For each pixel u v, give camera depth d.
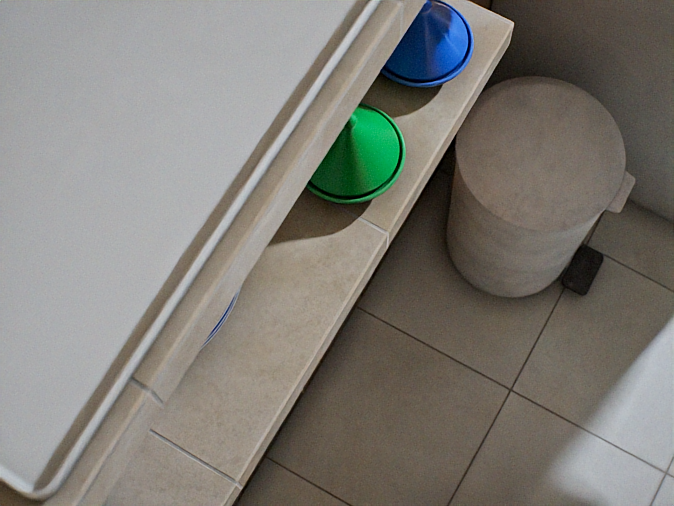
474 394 1.828
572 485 1.764
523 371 1.841
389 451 1.795
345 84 0.525
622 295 1.888
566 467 1.776
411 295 1.898
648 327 1.865
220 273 0.490
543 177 1.523
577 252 1.879
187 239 0.493
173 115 0.518
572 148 1.538
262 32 0.534
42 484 0.451
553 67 1.702
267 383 0.826
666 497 1.750
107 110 0.520
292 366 0.831
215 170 0.506
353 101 0.550
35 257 0.491
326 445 1.801
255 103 0.519
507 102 1.576
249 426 0.814
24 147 0.513
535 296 1.892
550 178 1.522
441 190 1.973
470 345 1.861
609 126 1.564
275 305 0.850
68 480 0.455
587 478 1.768
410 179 0.888
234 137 0.512
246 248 0.502
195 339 0.498
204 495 0.794
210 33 0.535
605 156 1.541
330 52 0.529
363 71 0.538
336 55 0.518
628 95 1.650
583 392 1.824
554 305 1.885
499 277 1.784
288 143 0.514
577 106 1.571
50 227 0.497
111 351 0.474
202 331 0.503
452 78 0.902
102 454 0.459
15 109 0.522
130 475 0.801
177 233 0.494
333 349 1.864
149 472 0.802
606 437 1.793
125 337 0.476
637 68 1.571
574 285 1.856
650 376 1.831
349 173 0.848
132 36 0.536
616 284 1.896
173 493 0.795
